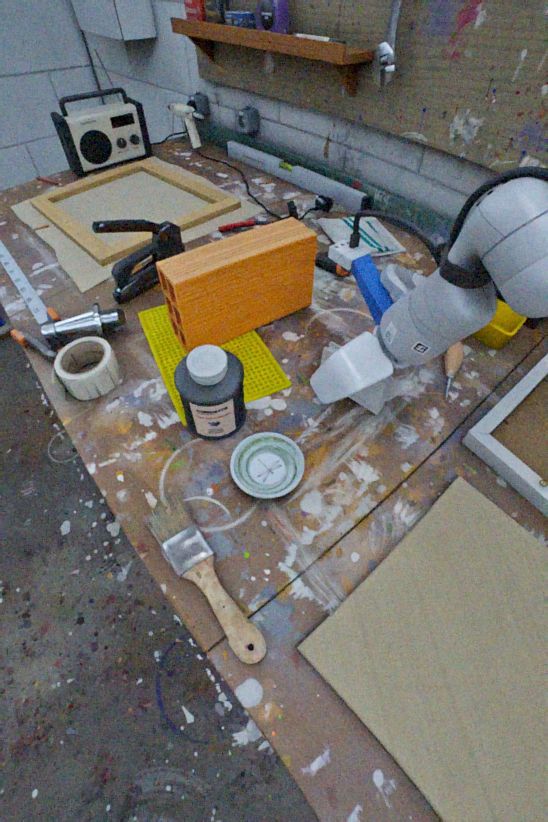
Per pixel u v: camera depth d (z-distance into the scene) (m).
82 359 0.623
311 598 0.423
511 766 0.313
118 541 1.319
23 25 1.515
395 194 0.902
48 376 0.623
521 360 0.650
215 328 0.623
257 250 0.569
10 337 1.962
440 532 0.448
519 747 0.320
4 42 1.510
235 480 0.487
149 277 0.742
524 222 0.243
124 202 1.013
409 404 0.589
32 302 0.745
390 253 0.839
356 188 0.950
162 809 0.886
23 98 1.642
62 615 1.160
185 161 1.199
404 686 0.351
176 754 0.950
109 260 0.817
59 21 1.570
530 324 0.692
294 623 0.406
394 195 0.885
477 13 0.564
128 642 1.120
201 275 0.534
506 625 0.382
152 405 0.586
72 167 1.151
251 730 0.986
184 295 0.542
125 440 0.548
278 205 0.985
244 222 0.879
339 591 0.427
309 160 1.018
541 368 0.600
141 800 0.895
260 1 0.765
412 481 0.511
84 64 1.703
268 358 0.640
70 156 1.099
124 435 0.553
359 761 0.328
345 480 0.513
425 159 0.791
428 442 0.548
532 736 0.325
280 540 0.464
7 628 1.128
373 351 0.429
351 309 0.722
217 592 0.413
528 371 0.633
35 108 1.690
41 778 0.920
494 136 0.633
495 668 0.357
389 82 0.681
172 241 0.730
